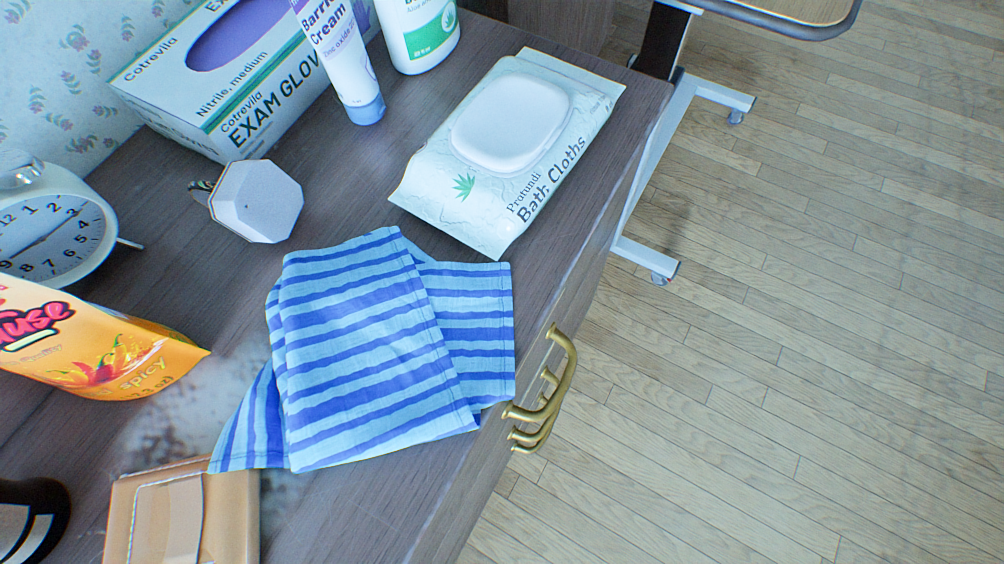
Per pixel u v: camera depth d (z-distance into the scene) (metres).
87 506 0.349
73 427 0.373
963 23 1.648
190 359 0.383
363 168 0.472
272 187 0.405
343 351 0.375
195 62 0.474
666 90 0.503
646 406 1.136
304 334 0.369
